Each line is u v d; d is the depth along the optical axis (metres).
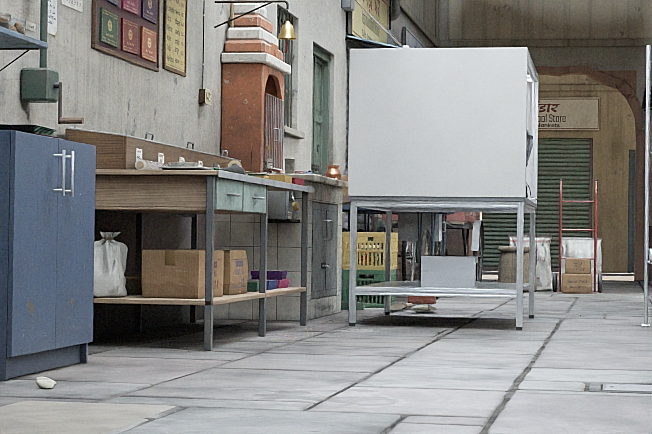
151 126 8.457
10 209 5.325
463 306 12.003
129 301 6.941
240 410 4.518
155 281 7.089
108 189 7.008
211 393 5.007
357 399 4.882
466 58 8.907
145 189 6.976
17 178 5.346
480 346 7.457
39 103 6.813
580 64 21.331
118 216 7.913
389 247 10.468
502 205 8.873
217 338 7.754
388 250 10.470
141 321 8.062
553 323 9.672
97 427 4.027
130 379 5.475
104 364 6.079
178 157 7.793
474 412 4.558
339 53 14.153
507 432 4.089
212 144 9.740
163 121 8.681
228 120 9.920
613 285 18.784
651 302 13.512
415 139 8.950
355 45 15.011
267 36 10.127
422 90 8.948
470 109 8.898
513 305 12.335
